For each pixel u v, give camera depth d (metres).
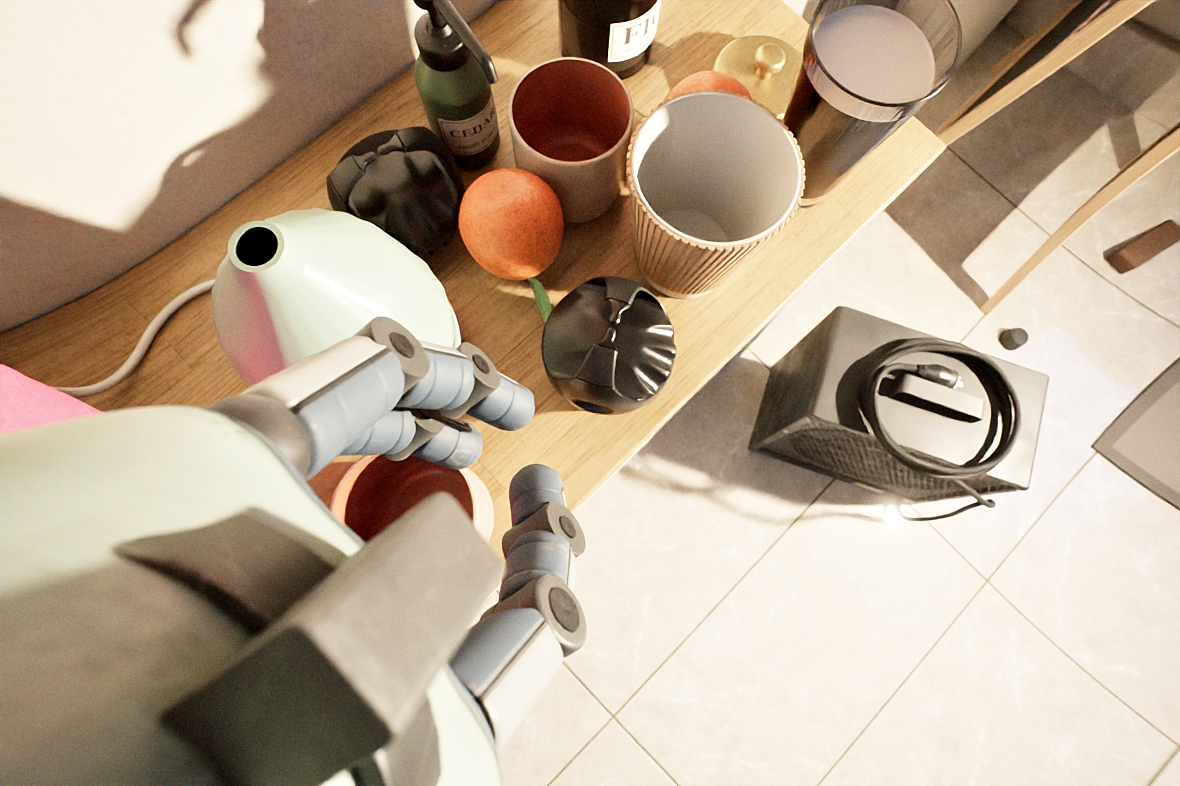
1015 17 1.282
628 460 1.068
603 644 1.006
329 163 0.463
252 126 0.424
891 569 1.060
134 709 0.057
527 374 0.440
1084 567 1.081
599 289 0.407
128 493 0.072
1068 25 0.972
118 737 0.056
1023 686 1.035
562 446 0.432
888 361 0.788
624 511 1.051
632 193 0.358
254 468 0.084
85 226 0.401
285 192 0.456
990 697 1.027
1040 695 1.034
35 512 0.068
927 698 1.021
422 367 0.148
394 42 0.458
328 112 0.462
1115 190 0.855
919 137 0.500
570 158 0.476
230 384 0.426
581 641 0.156
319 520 0.087
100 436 0.077
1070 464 1.118
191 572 0.066
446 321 0.371
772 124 0.369
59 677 0.057
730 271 0.403
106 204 0.398
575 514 1.044
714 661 1.012
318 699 0.054
